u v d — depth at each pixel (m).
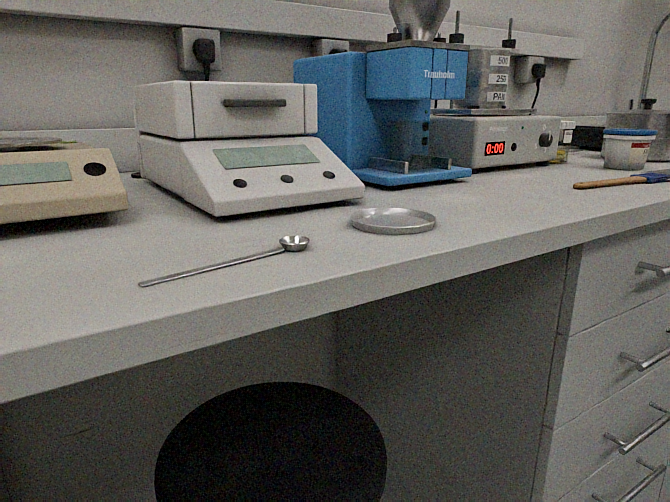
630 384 0.829
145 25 0.871
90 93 0.849
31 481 0.860
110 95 0.867
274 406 0.766
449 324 0.849
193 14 0.872
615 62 1.737
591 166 0.985
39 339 0.264
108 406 0.905
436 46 0.681
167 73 0.911
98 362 0.279
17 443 0.831
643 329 0.799
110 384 0.897
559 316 0.673
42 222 0.522
